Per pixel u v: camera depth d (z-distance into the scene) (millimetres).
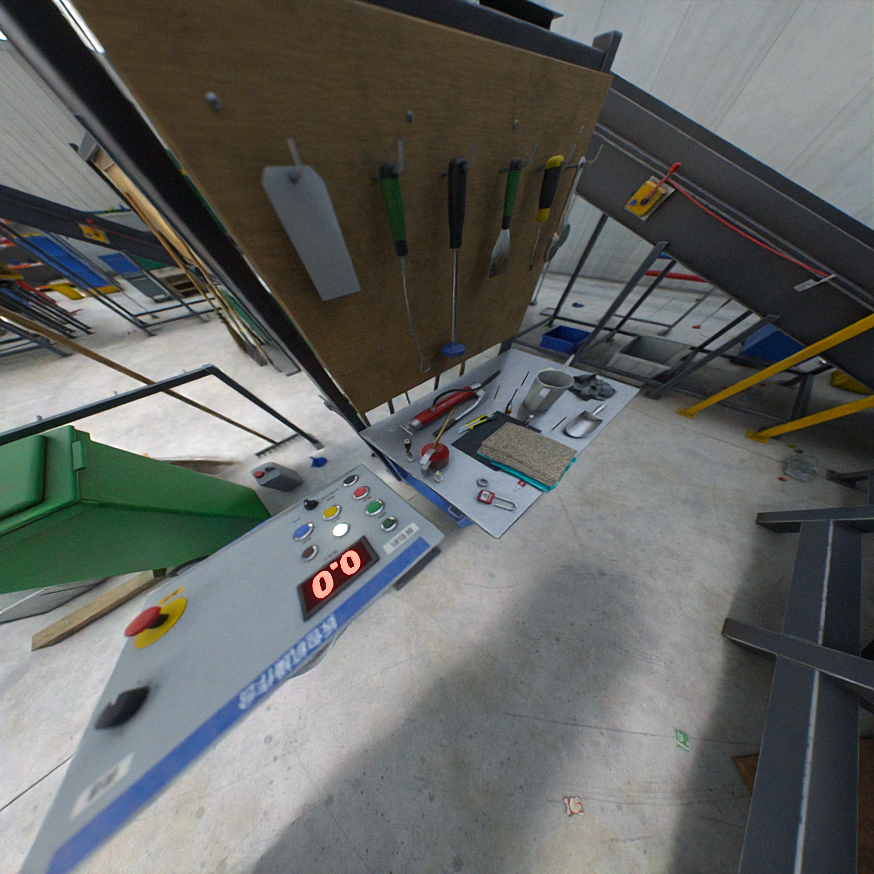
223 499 1096
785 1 1862
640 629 946
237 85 197
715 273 1233
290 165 247
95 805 197
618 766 732
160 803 724
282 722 823
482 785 720
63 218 2245
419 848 656
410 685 869
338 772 747
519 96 339
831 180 2240
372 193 309
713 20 2063
